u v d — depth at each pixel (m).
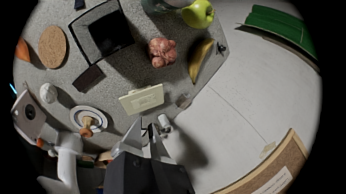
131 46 0.180
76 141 0.215
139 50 0.194
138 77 0.235
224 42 0.286
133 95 0.215
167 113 0.390
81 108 0.187
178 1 0.074
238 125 0.250
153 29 0.176
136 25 0.156
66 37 0.092
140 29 0.165
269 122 0.167
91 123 0.218
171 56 0.171
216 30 0.239
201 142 0.322
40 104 0.101
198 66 0.250
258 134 0.184
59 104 0.150
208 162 0.266
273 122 0.155
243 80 0.284
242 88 0.280
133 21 0.148
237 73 0.309
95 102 0.214
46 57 0.075
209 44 0.225
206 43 0.224
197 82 0.354
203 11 0.122
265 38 0.205
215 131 0.303
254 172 0.124
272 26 0.161
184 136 0.385
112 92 0.224
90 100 0.202
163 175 0.058
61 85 0.134
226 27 0.401
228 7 0.417
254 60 0.260
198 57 0.238
